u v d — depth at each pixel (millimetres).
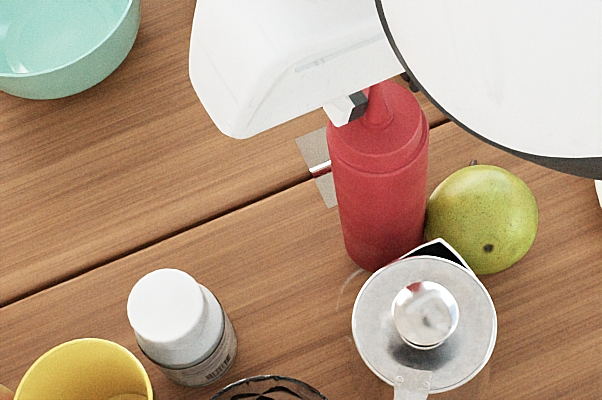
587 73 178
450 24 191
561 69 180
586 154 198
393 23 210
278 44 345
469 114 208
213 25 365
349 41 357
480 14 184
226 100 377
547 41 178
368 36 389
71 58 710
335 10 352
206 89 390
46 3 731
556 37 177
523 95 191
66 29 721
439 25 194
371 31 358
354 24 351
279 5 350
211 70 379
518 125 199
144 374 513
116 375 572
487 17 183
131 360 520
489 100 198
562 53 178
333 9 352
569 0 171
